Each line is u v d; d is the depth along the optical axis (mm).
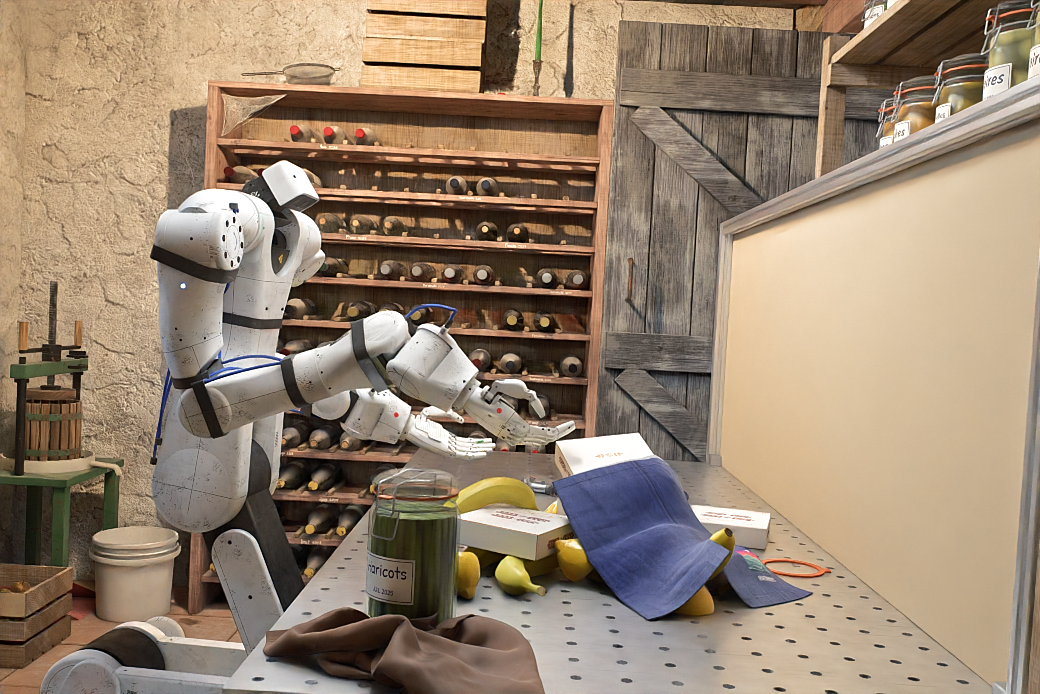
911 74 1855
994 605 1029
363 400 1859
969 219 1137
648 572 1278
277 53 3595
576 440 1522
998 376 1047
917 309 1276
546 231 3566
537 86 3347
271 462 1783
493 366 3503
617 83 2920
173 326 1473
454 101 3322
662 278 2948
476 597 1249
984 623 1049
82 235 3621
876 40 1699
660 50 2928
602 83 3576
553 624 1157
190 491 1642
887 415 1362
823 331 1681
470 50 3270
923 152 1214
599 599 1268
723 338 2500
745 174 2940
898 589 1290
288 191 1644
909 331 1299
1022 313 1003
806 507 1726
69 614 3283
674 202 2939
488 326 3584
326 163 3568
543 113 3445
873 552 1388
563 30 3572
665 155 2932
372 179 3568
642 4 3558
